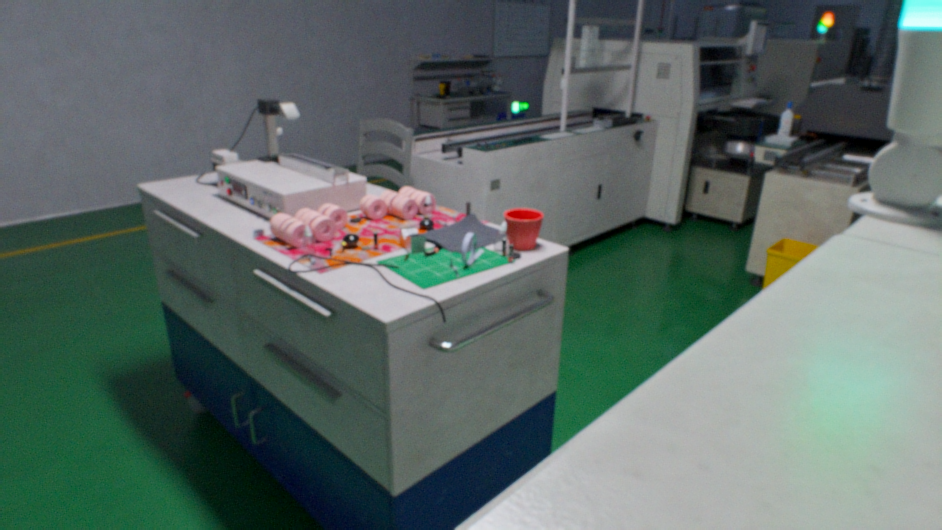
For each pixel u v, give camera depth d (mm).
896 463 168
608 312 3555
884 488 158
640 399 193
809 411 189
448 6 7293
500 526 143
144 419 2505
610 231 4958
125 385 2729
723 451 170
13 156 4620
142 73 5101
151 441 2377
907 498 155
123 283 3755
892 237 354
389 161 7189
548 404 1864
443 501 1594
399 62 6998
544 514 147
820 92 4051
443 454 1535
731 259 4428
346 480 1603
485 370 1566
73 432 2415
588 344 3192
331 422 1575
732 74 5497
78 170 4958
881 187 394
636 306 3641
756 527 145
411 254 1611
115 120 5052
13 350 2984
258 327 1761
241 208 1965
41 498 2085
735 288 3934
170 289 2258
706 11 12117
